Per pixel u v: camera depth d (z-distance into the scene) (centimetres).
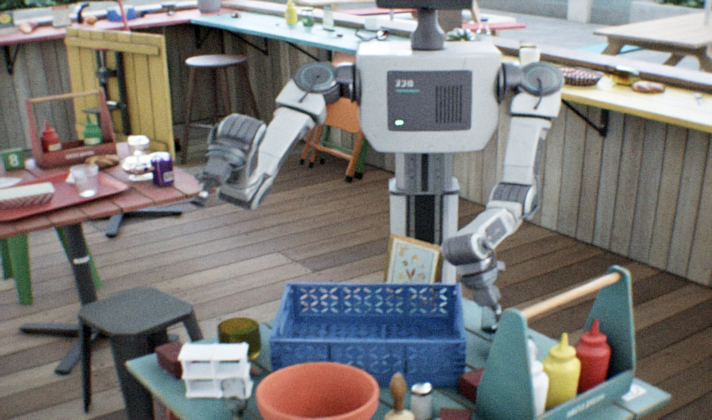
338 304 179.4
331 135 516.2
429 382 157.3
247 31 473.2
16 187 260.9
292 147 185.9
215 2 540.4
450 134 188.7
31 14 937.2
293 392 141.9
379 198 441.7
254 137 149.5
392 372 156.8
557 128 372.0
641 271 350.7
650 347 291.2
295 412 142.5
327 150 473.1
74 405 263.5
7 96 519.6
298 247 383.0
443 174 214.9
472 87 184.1
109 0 983.1
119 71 387.4
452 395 155.3
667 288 334.7
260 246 385.0
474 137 189.9
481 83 184.2
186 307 245.1
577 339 298.7
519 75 184.0
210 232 401.9
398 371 162.5
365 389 138.3
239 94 591.3
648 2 885.3
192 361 162.5
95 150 298.9
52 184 275.2
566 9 1046.0
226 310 326.0
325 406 143.8
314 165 497.1
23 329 308.2
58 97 289.9
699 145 316.6
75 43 402.5
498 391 141.3
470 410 143.0
